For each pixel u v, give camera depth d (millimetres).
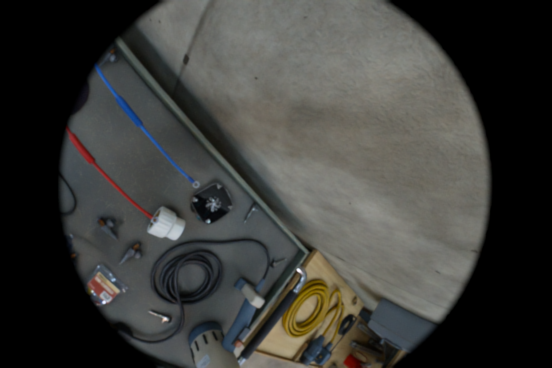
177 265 332
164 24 226
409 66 102
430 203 170
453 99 96
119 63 254
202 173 355
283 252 492
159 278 328
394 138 148
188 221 351
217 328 383
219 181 375
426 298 346
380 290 535
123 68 259
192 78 302
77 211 249
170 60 301
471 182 124
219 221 385
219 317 411
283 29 137
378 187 208
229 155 502
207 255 380
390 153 162
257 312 457
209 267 371
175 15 198
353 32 108
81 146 193
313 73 153
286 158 301
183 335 367
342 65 131
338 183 257
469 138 104
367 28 101
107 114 259
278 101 210
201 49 224
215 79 259
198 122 463
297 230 648
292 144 259
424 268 266
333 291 721
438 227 185
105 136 262
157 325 334
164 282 326
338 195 281
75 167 241
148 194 308
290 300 498
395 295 473
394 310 529
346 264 561
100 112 252
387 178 188
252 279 449
